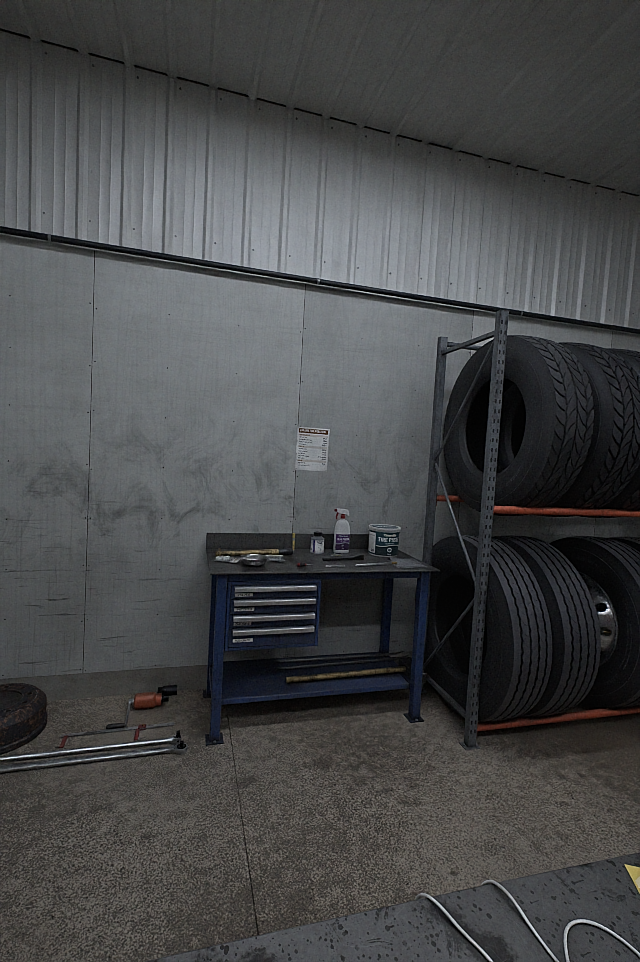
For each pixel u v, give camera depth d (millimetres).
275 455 2970
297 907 1571
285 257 2907
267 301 2891
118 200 2652
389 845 1840
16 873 1643
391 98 2740
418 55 2448
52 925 1475
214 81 2669
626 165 3205
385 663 3020
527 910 654
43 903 1543
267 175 2858
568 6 2156
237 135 2796
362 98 2755
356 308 3045
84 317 2630
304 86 2691
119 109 2624
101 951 1408
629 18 2180
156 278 2714
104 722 2539
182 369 2786
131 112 2630
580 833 1960
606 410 2375
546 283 3433
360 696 2958
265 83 2686
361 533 3162
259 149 2836
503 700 2342
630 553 2794
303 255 2949
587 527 3662
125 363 2701
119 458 2727
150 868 1685
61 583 2692
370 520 3173
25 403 2582
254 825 1899
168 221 2711
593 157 3158
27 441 2597
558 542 3171
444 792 2149
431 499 2978
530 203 3353
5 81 2475
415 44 2385
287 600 2438
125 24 2354
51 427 2623
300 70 2559
